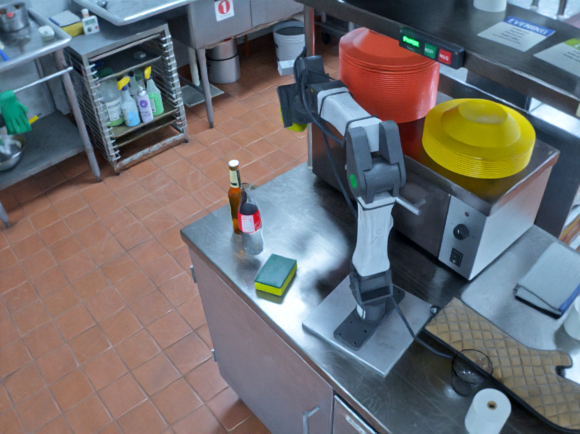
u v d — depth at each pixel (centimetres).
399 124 134.2
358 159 93.3
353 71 130.2
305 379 125.6
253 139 338.5
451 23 106.9
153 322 236.9
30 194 310.3
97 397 209.3
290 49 394.2
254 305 127.9
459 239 120.7
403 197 132.9
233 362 171.3
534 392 101.9
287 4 331.7
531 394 101.8
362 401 107.2
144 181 312.7
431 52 101.8
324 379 115.2
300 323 122.7
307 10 131.4
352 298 125.2
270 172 312.7
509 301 123.5
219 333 167.5
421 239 134.9
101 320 238.7
